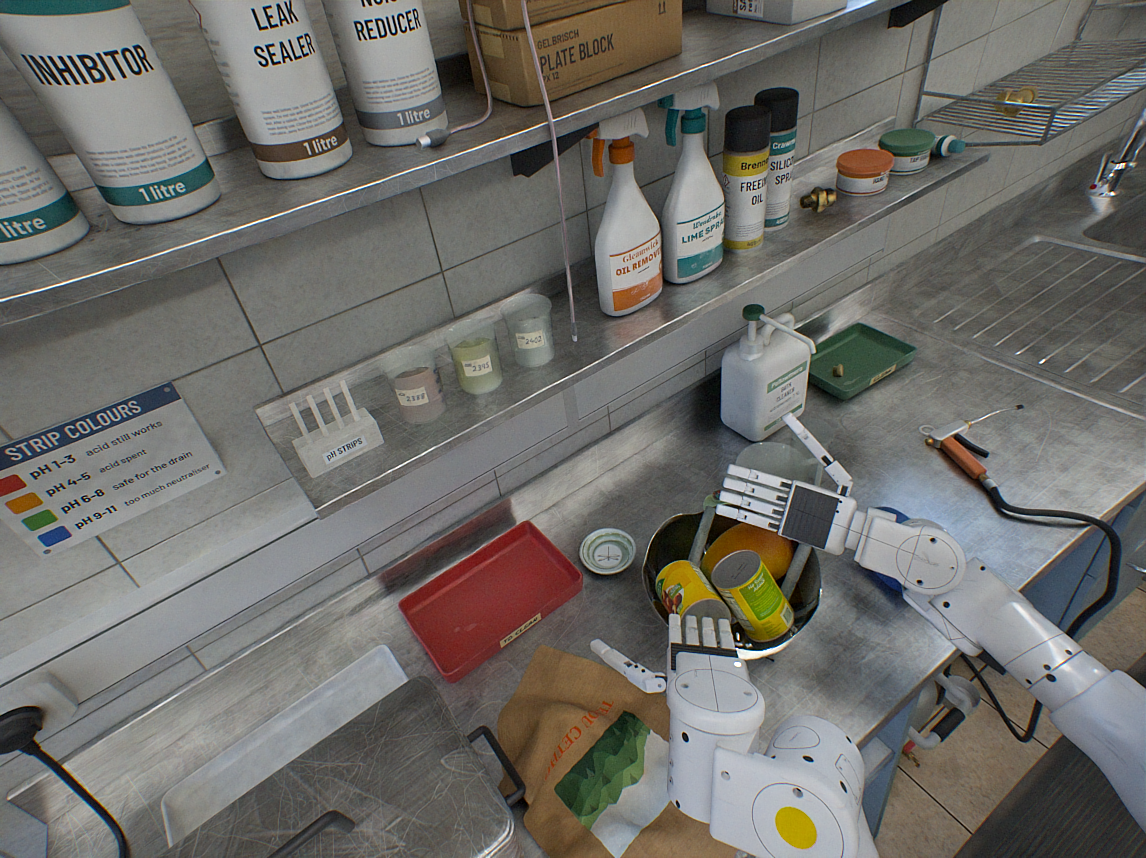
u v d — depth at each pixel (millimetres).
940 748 1763
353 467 824
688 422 1452
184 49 701
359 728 713
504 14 693
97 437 803
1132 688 799
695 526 1153
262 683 1095
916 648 1023
